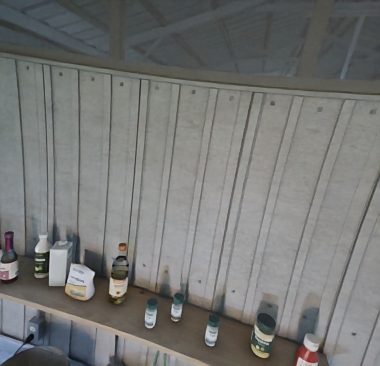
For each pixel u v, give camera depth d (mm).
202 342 1020
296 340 1101
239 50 5775
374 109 847
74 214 1261
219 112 971
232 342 1041
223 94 953
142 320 1078
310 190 949
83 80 1093
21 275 1258
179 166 1065
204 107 982
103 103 1093
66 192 1252
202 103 981
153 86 1018
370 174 890
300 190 958
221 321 1129
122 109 1076
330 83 867
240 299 1130
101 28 3444
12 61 1152
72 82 1100
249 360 983
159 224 1147
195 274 1164
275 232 1020
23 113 1210
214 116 979
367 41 5278
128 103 1062
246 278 1099
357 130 870
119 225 1216
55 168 1237
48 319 1463
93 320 1054
